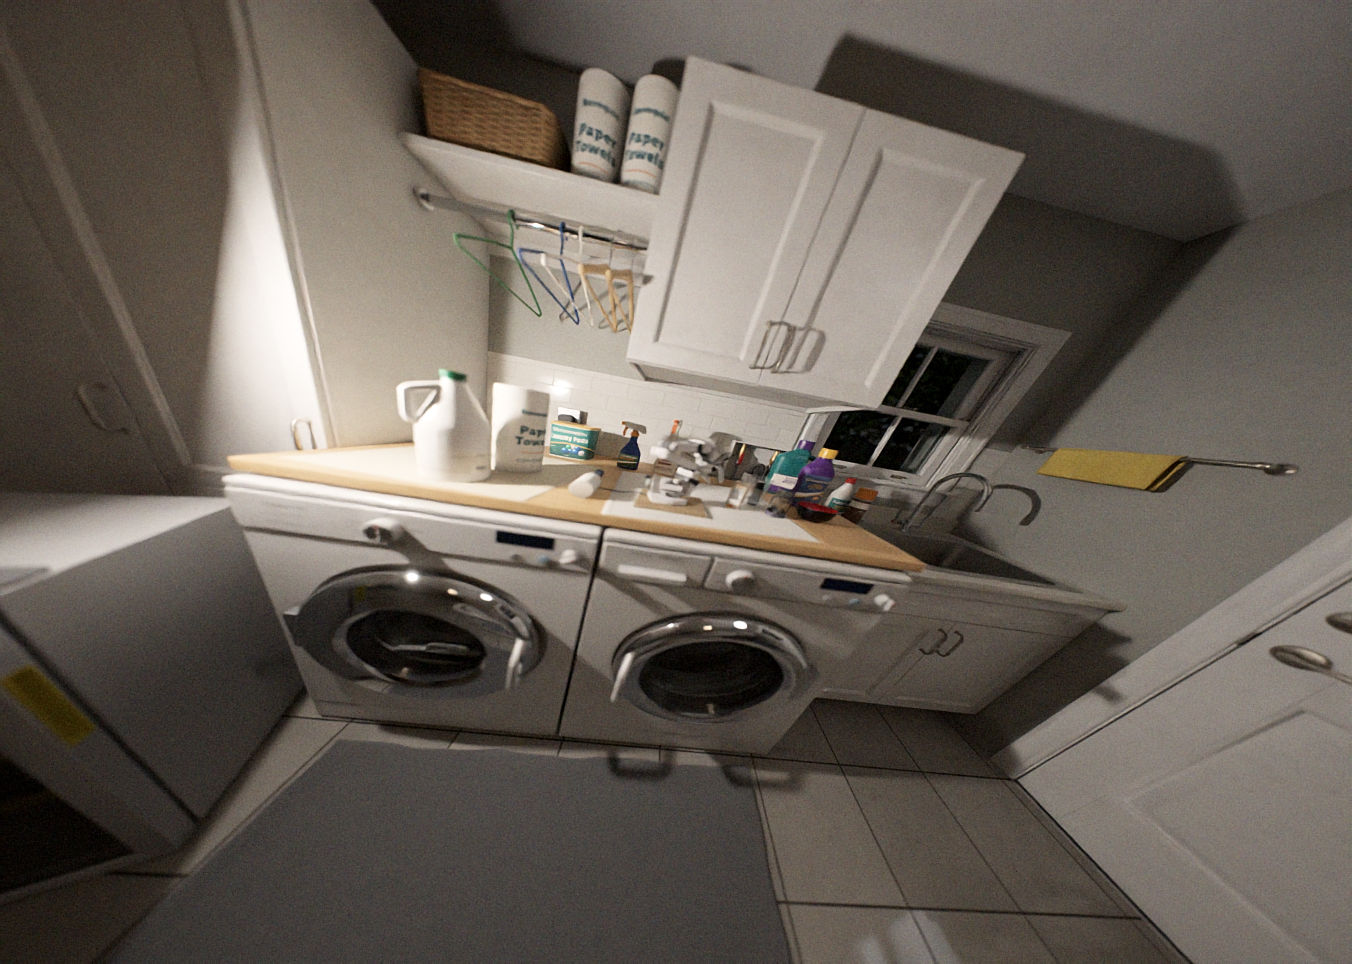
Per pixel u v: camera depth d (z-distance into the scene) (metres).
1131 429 1.011
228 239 0.531
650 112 0.669
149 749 0.526
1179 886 0.729
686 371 0.793
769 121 0.581
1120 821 0.829
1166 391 0.962
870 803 0.897
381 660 0.703
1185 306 0.973
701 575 0.627
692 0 0.652
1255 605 0.728
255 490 0.538
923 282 0.697
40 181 0.491
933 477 1.409
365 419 0.759
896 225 0.654
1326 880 0.596
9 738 0.391
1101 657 0.938
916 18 0.618
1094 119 0.729
